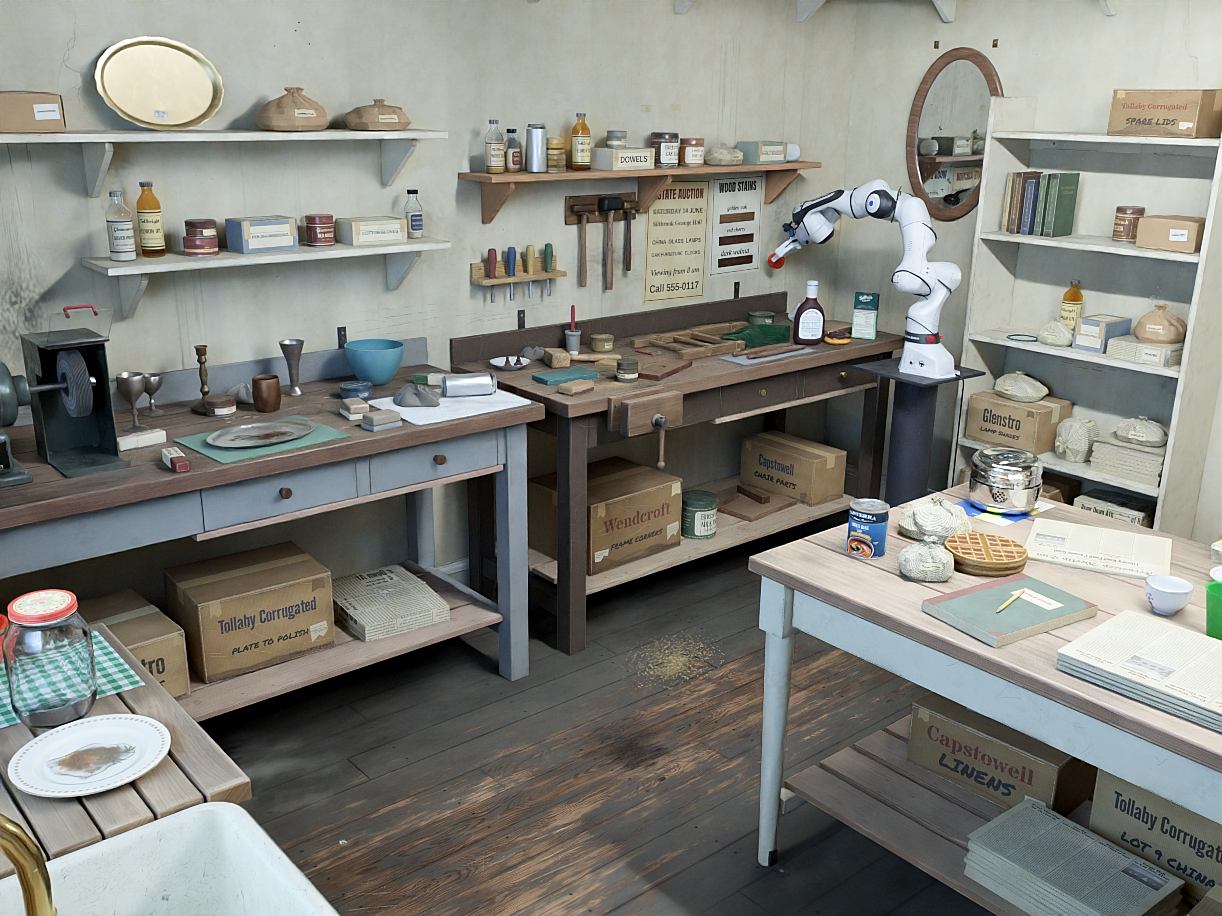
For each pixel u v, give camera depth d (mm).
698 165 4284
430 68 3657
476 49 3746
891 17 4744
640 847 2866
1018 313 4553
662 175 4205
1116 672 2020
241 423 3174
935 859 2542
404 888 2709
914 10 4657
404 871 2767
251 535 3650
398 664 3750
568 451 3609
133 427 3087
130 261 3086
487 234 3945
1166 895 2297
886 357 4550
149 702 1720
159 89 3121
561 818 2974
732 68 4486
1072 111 4239
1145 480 4039
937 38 4602
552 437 4353
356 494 3128
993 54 4433
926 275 4069
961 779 2794
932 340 4122
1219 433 4054
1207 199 3940
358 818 2963
